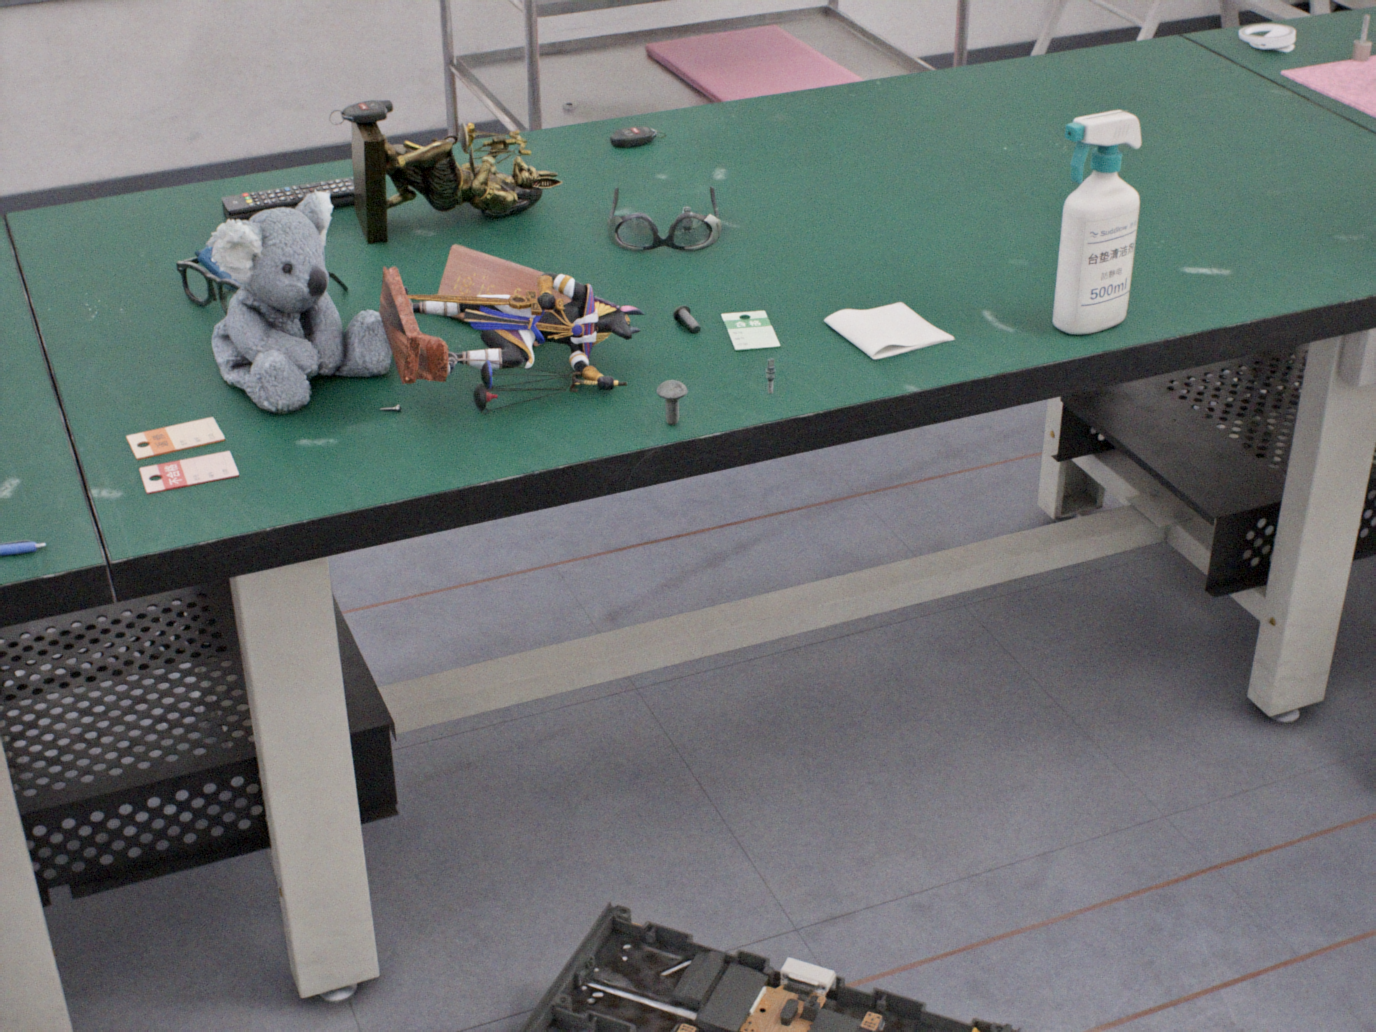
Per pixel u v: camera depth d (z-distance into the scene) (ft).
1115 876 8.561
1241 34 9.969
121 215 8.214
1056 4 16.912
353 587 10.542
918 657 9.962
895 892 8.489
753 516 11.129
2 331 7.287
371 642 10.107
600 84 12.847
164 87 14.591
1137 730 9.437
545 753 9.323
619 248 7.877
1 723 8.470
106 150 14.651
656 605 10.377
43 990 7.330
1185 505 9.941
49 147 14.472
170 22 14.373
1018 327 7.248
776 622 9.156
